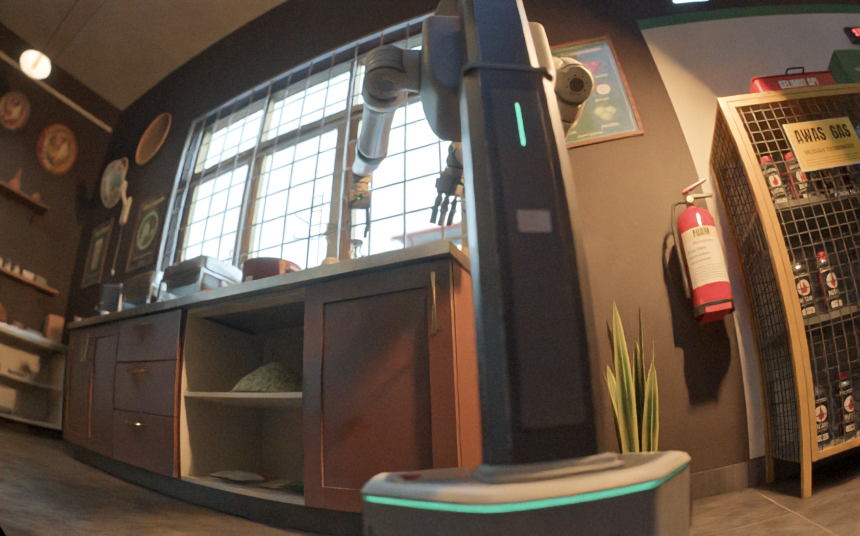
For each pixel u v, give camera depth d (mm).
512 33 824
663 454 599
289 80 2829
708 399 1371
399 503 513
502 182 669
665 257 1597
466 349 1306
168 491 1530
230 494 1408
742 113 1232
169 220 2891
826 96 1113
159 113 3675
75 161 3650
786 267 1040
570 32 2113
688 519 548
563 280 619
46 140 3201
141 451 1570
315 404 1318
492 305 610
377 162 1334
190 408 1617
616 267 1659
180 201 2989
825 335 1246
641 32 1959
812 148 1094
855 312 942
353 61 2789
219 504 1412
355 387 1297
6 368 2544
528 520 434
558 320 597
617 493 451
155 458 1522
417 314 1301
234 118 3182
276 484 1458
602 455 540
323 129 2509
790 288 1019
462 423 1176
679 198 1644
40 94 3122
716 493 1235
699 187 1625
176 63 3847
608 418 1489
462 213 2100
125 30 3240
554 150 702
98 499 1067
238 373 1931
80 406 1909
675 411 1405
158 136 3480
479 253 648
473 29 826
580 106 1087
